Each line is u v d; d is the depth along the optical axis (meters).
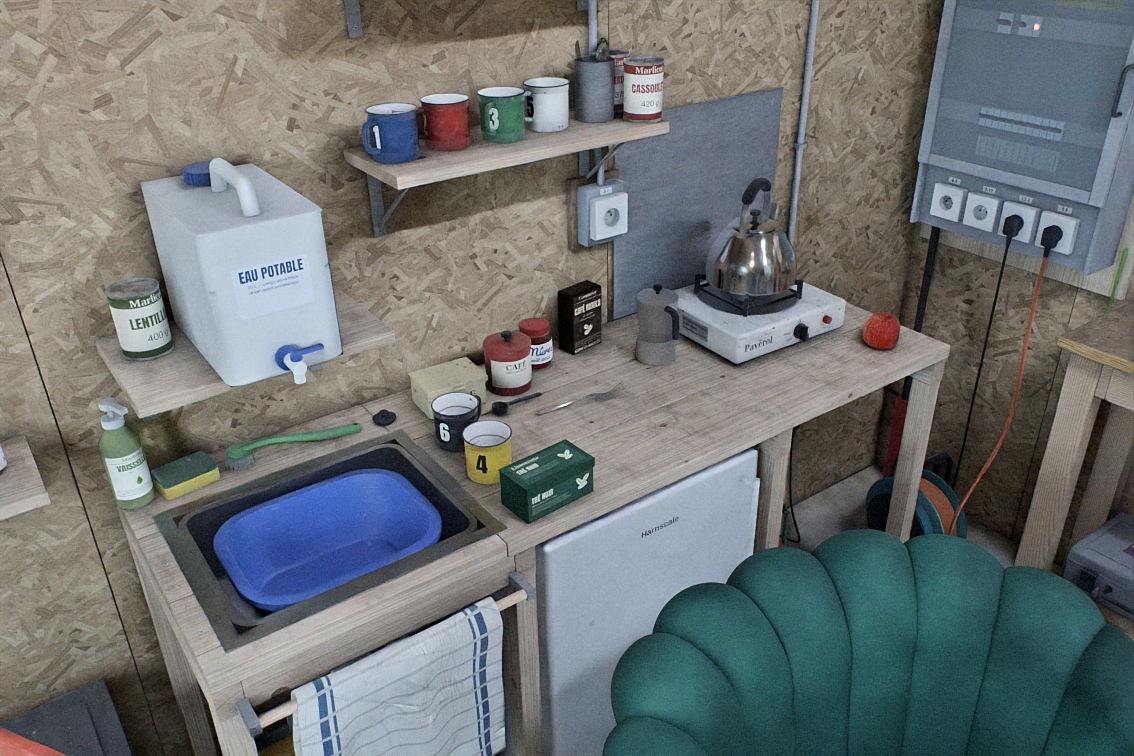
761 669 1.441
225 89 1.497
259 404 1.745
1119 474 2.398
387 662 1.347
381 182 1.714
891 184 2.615
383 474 1.670
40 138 1.376
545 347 1.950
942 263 2.722
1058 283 2.458
